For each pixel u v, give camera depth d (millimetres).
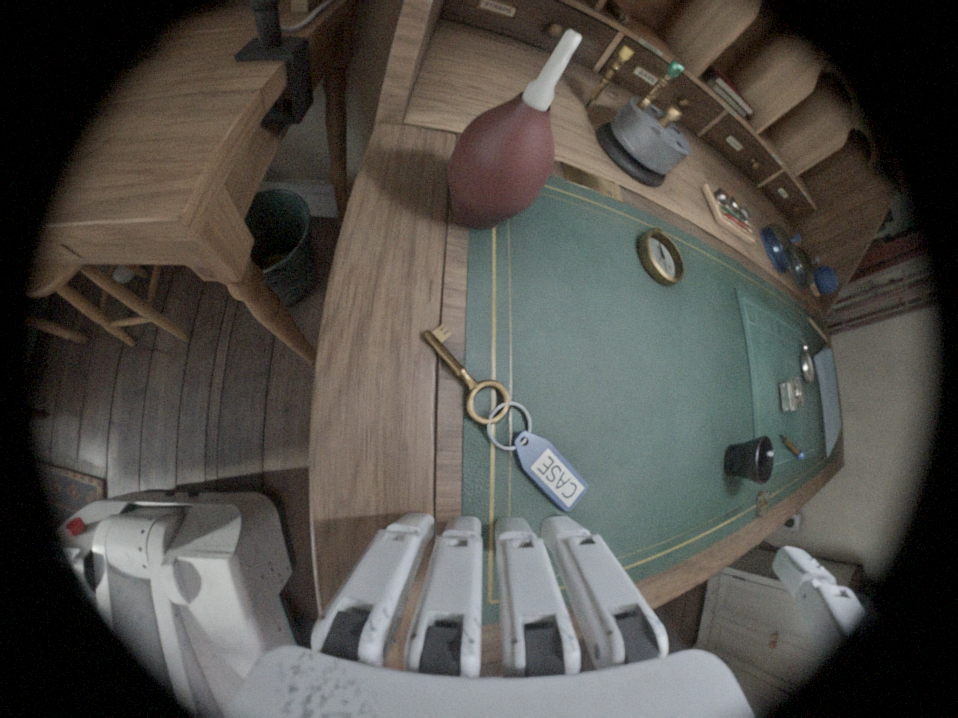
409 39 141
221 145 137
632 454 178
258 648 313
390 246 159
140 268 608
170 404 634
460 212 165
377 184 164
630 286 208
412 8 125
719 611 936
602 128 244
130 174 108
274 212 677
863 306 557
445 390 152
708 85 291
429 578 66
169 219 118
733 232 304
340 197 749
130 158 109
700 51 249
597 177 228
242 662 290
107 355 564
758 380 249
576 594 64
